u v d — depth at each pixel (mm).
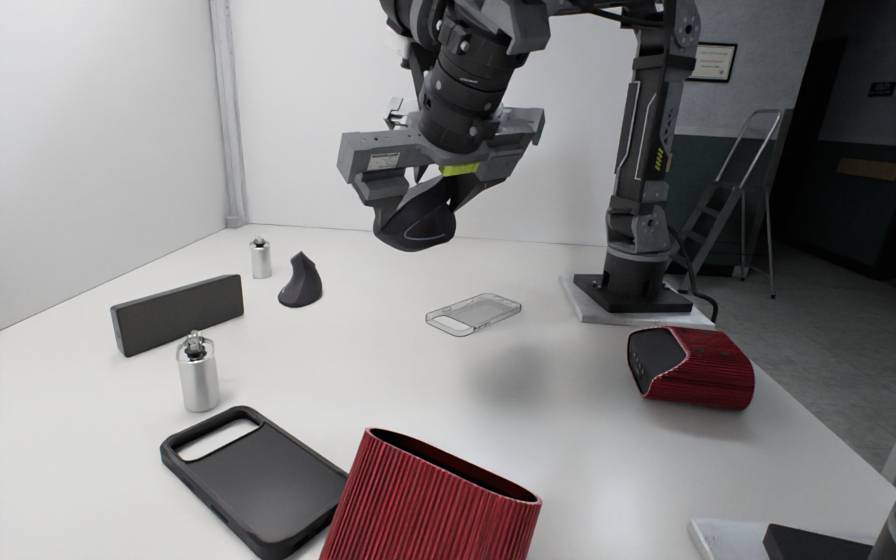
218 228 1113
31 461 392
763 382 579
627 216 727
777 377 2382
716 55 3395
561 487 396
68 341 584
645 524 364
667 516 372
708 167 3665
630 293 756
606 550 340
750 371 494
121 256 805
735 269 3934
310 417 467
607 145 1090
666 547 345
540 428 470
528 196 1139
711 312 3174
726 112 3529
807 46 3366
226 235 1083
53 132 658
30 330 606
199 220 1032
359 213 1178
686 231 3695
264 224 1200
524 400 515
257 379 526
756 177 3679
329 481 371
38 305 653
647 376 526
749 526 350
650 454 441
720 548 331
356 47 1052
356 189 392
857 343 2823
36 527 333
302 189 1167
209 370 459
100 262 759
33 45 620
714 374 495
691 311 753
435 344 628
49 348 566
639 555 337
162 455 392
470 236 1181
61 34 660
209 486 360
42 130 641
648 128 676
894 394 2284
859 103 4365
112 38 752
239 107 1110
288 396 498
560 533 352
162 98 882
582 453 438
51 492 363
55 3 647
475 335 660
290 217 1192
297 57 1066
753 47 3379
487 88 340
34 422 438
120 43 769
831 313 3275
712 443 461
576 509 374
